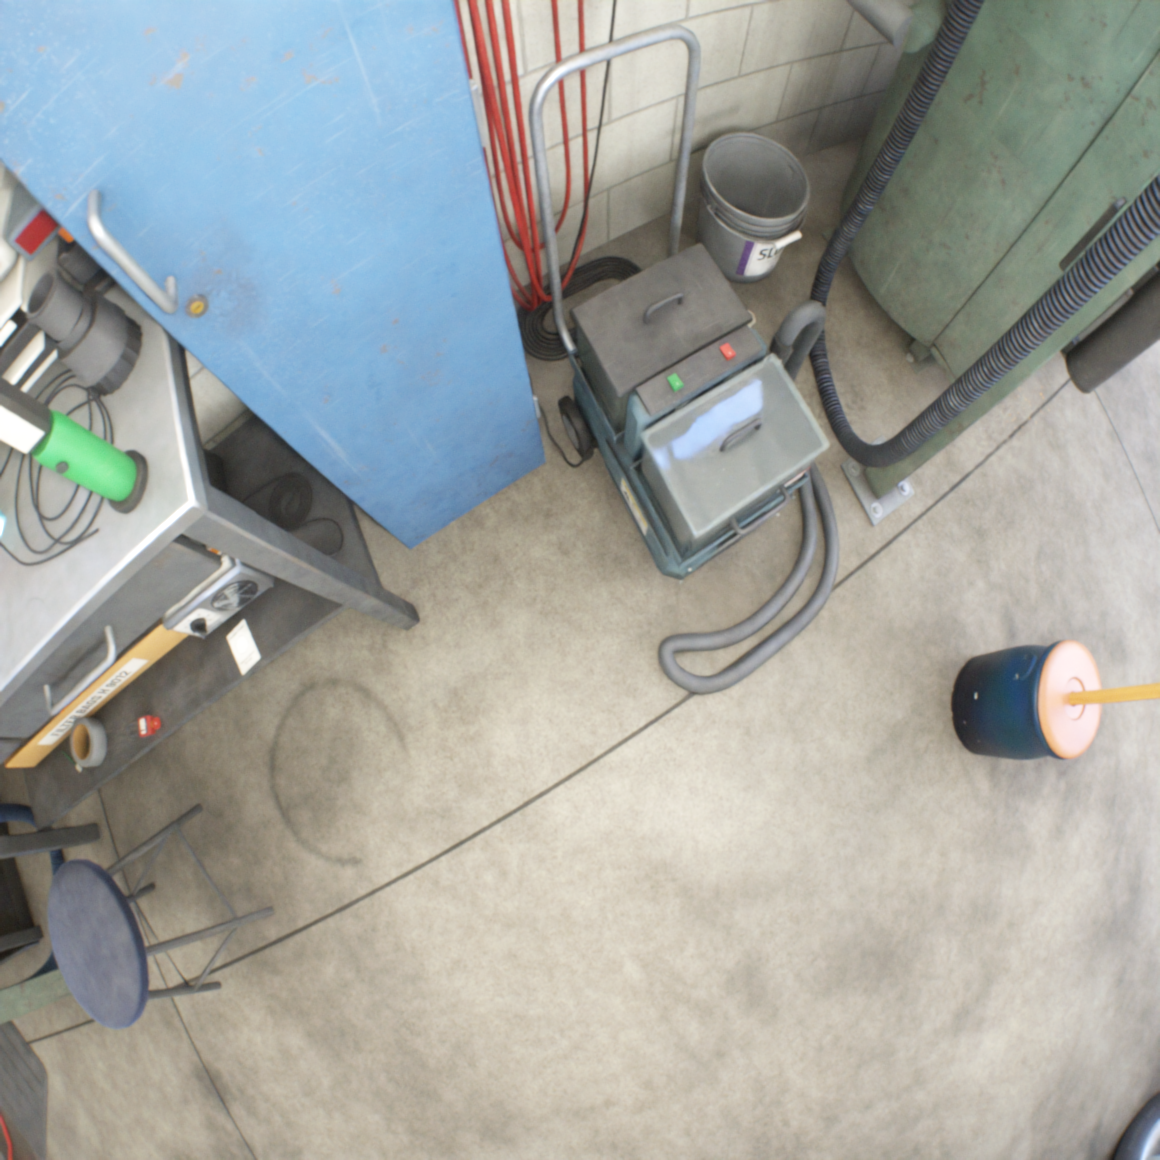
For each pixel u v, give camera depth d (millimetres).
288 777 1267
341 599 940
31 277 434
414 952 1178
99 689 1003
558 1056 1120
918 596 1322
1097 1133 902
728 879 1202
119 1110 1016
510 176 877
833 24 1122
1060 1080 986
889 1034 1090
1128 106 526
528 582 1354
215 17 257
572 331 1480
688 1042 1119
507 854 1227
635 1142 1060
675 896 1199
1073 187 728
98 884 766
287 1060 1104
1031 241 891
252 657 1087
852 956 1146
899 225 1178
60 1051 1043
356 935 1186
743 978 1149
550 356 1468
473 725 1289
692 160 1403
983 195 913
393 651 1327
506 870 1220
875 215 1251
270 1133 1047
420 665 1320
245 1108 1061
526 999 1153
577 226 1418
